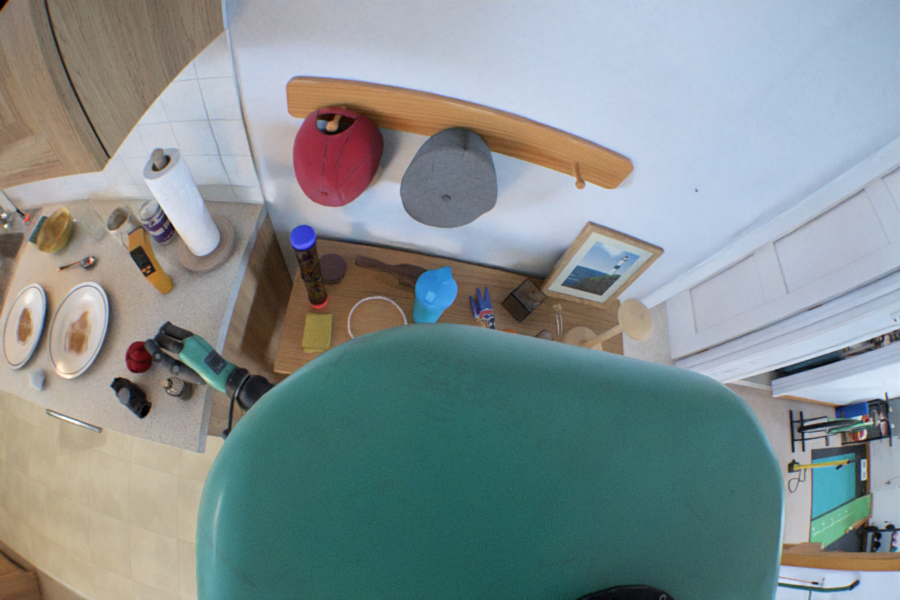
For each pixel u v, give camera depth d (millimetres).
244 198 719
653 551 80
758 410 2452
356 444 66
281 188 714
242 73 395
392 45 401
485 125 550
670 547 82
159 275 563
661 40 352
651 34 347
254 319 861
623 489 82
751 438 102
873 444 3229
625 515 80
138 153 481
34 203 441
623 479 82
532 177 697
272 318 1021
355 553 61
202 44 265
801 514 2429
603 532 77
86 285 516
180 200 474
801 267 1328
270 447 61
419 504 67
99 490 1006
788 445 2526
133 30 130
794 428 2615
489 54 423
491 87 486
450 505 69
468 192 606
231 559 52
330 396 68
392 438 69
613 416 86
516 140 581
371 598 59
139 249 484
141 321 583
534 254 987
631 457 85
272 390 69
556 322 1066
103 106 158
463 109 516
